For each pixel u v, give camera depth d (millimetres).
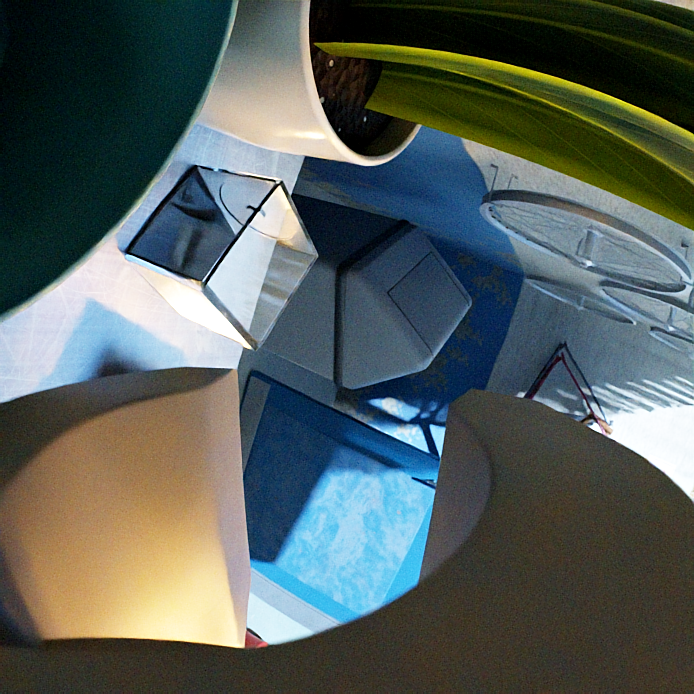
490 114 190
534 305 2406
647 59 108
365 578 1737
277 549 1911
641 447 2135
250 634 2290
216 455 75
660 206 163
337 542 1792
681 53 99
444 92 197
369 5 158
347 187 1694
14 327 203
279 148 209
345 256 1100
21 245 119
